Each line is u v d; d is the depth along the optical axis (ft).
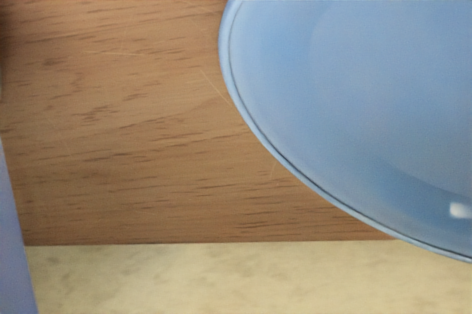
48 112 1.576
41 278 1.977
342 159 1.346
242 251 1.762
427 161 1.319
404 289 1.557
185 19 1.317
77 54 1.446
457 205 1.349
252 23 1.195
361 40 1.199
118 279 1.872
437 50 1.171
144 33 1.365
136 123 1.521
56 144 1.635
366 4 1.155
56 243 1.879
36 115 1.593
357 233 1.538
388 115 1.280
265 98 1.290
